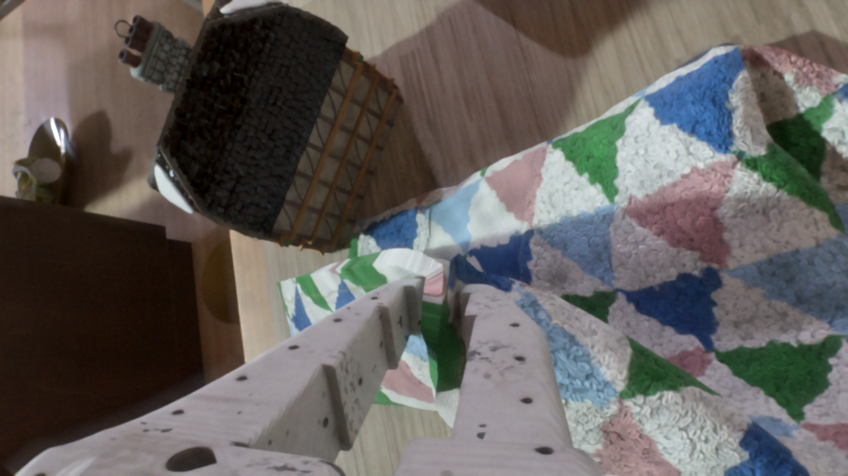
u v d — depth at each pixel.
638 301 0.150
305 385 0.080
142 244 1.438
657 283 0.143
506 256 0.175
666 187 0.133
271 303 0.246
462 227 0.189
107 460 0.050
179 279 1.506
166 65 0.163
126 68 1.849
